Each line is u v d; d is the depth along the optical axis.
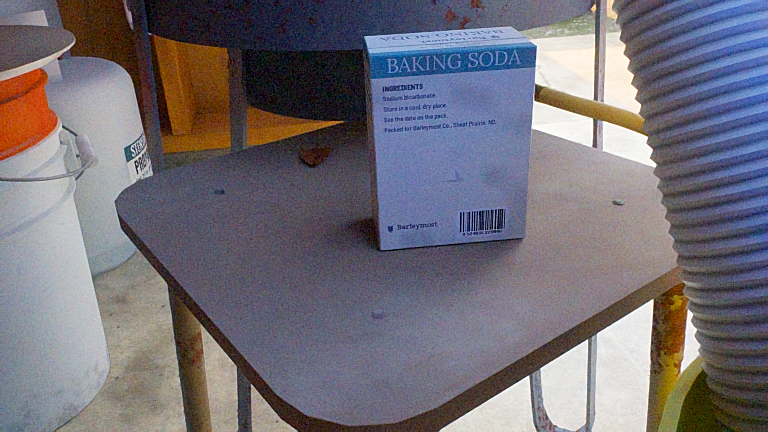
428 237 0.394
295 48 0.466
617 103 1.911
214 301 0.357
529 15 0.486
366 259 0.389
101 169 1.074
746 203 0.296
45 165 0.748
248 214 0.450
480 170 0.377
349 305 0.348
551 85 2.103
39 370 0.796
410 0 0.448
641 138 1.655
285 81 0.574
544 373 0.896
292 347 0.318
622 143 1.631
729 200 0.300
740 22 0.291
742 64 0.292
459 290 0.355
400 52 0.346
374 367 0.302
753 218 0.296
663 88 0.311
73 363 0.840
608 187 0.461
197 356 0.557
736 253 0.302
